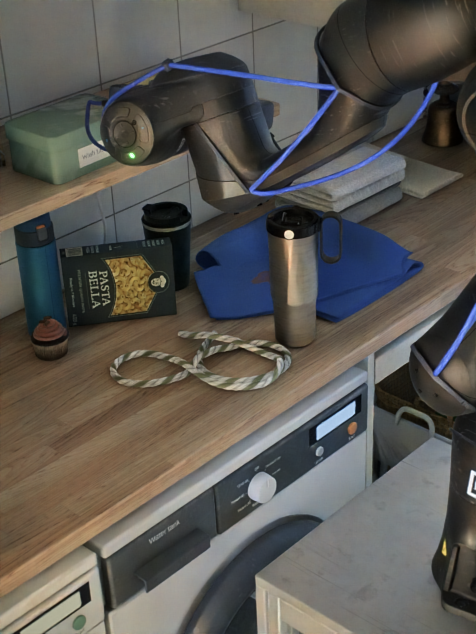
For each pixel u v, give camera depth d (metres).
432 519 1.599
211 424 1.794
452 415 1.289
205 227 2.403
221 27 2.289
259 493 1.831
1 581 1.516
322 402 1.929
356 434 2.035
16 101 1.985
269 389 1.872
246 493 1.844
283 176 1.312
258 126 1.349
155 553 1.721
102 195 2.196
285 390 1.867
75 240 2.182
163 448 1.745
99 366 1.952
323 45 1.201
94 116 1.776
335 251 2.237
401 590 1.483
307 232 1.864
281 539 1.908
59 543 1.575
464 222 2.374
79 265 2.015
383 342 2.024
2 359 1.984
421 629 1.424
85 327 2.067
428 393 1.280
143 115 1.319
